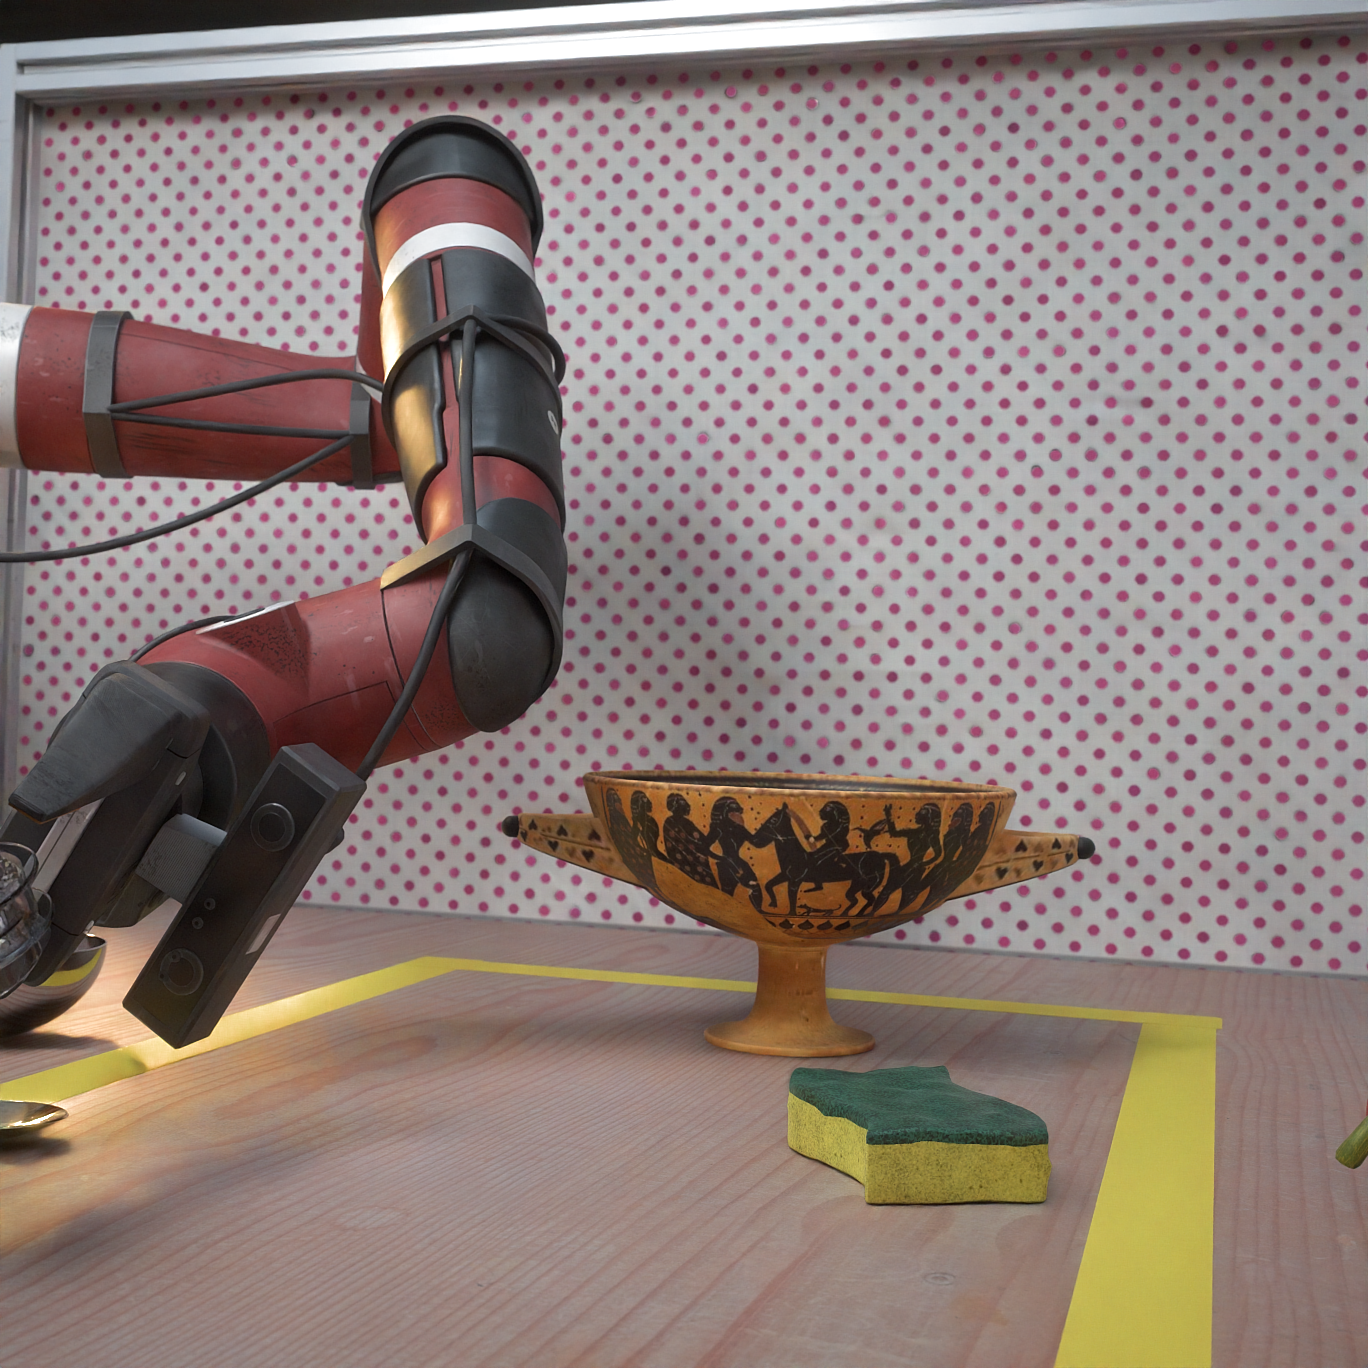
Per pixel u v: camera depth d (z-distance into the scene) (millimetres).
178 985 738
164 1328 505
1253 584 1300
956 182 1361
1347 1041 1030
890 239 1372
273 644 856
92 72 1505
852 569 1374
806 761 1380
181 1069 845
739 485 1398
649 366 1419
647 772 1042
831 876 879
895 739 1363
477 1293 543
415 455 955
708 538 1404
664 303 1417
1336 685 1285
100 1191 638
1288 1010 1134
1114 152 1332
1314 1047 1007
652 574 1414
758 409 1396
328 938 1307
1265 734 1296
